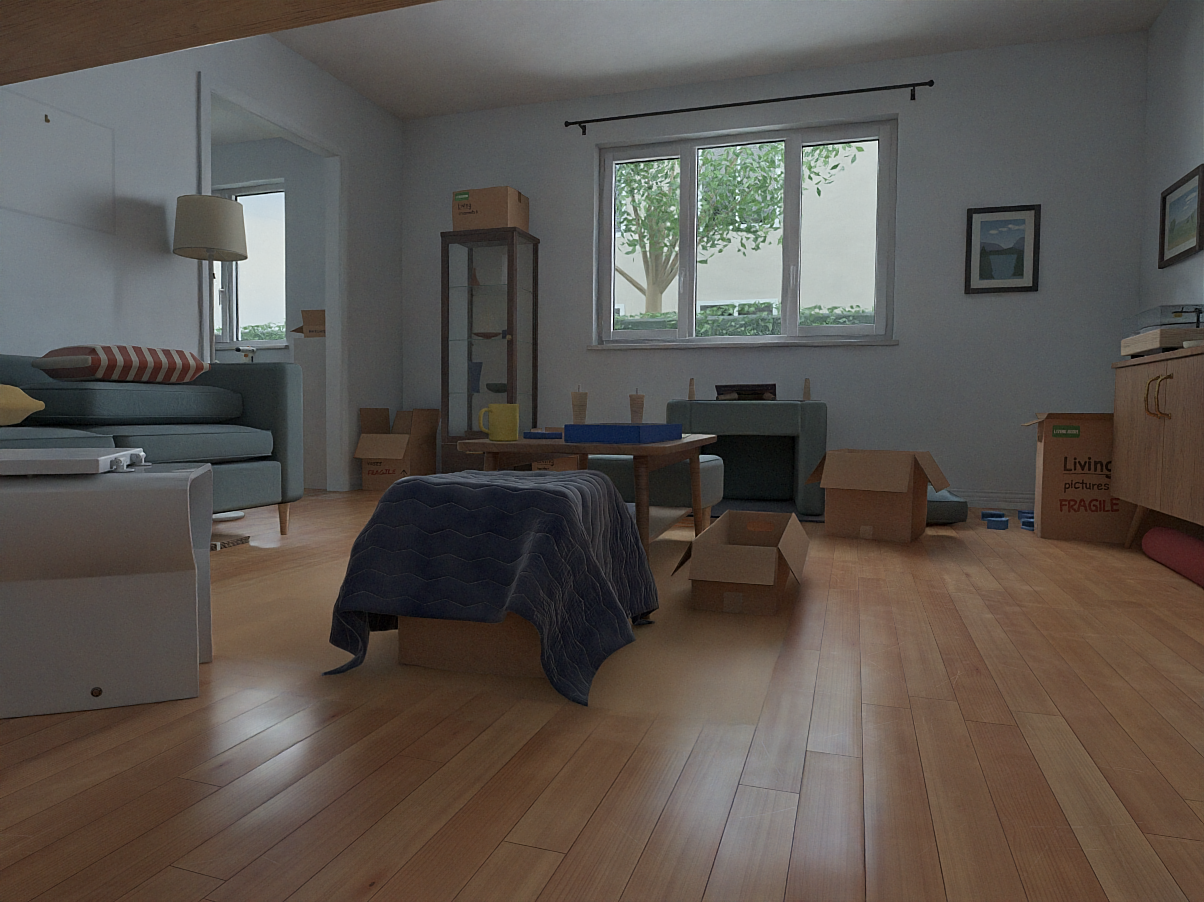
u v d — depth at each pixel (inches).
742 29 157.15
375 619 62.80
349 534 124.04
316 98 175.58
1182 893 32.14
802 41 161.91
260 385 119.62
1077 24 152.41
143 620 51.88
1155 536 104.19
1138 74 154.71
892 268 174.96
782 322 183.31
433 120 205.94
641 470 75.08
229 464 111.04
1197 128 130.43
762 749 46.22
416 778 42.15
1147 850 35.40
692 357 186.83
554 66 175.24
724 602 77.85
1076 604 82.08
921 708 52.79
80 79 121.75
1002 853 35.23
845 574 96.79
